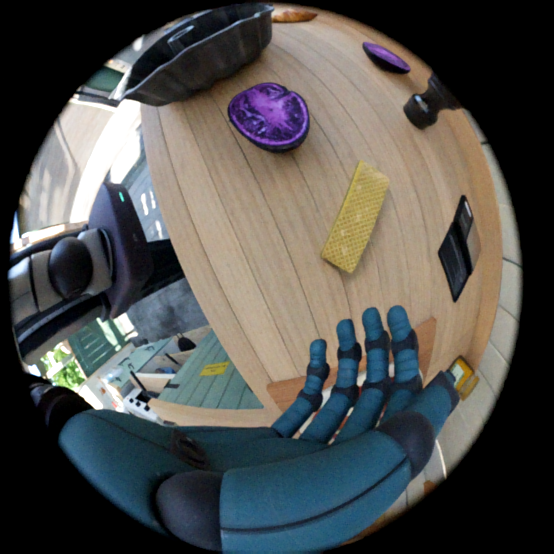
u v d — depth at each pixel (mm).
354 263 142
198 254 184
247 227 165
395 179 116
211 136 140
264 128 103
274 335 195
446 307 133
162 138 146
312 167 135
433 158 84
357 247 137
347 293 163
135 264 244
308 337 187
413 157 98
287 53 76
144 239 275
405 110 69
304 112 91
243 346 209
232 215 164
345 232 135
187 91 94
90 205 1358
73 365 2688
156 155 155
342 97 96
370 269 151
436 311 140
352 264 143
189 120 134
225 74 87
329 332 180
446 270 117
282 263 168
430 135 71
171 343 1323
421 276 136
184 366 700
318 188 140
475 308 107
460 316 125
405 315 62
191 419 345
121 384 706
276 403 216
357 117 102
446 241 111
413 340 55
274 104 93
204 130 138
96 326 1329
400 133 92
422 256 130
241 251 173
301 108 90
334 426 58
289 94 86
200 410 356
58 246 94
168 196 170
